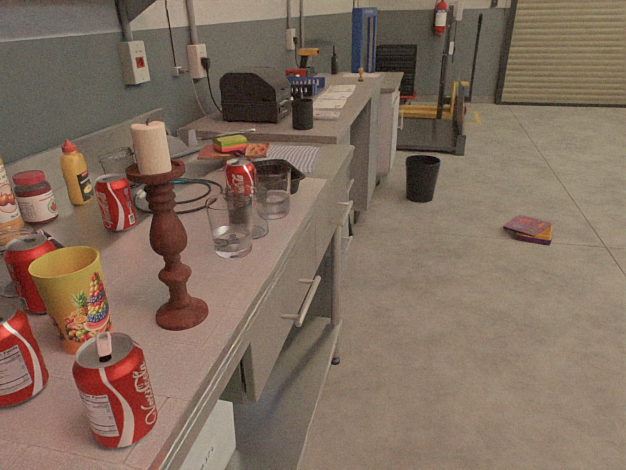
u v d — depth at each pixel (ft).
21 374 1.676
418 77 22.176
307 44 11.526
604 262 8.394
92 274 1.860
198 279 2.512
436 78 22.006
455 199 11.239
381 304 7.346
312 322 5.894
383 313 7.130
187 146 4.751
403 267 8.370
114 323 2.172
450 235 9.493
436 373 5.948
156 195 1.881
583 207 10.655
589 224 9.851
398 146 14.943
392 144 11.582
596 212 10.388
